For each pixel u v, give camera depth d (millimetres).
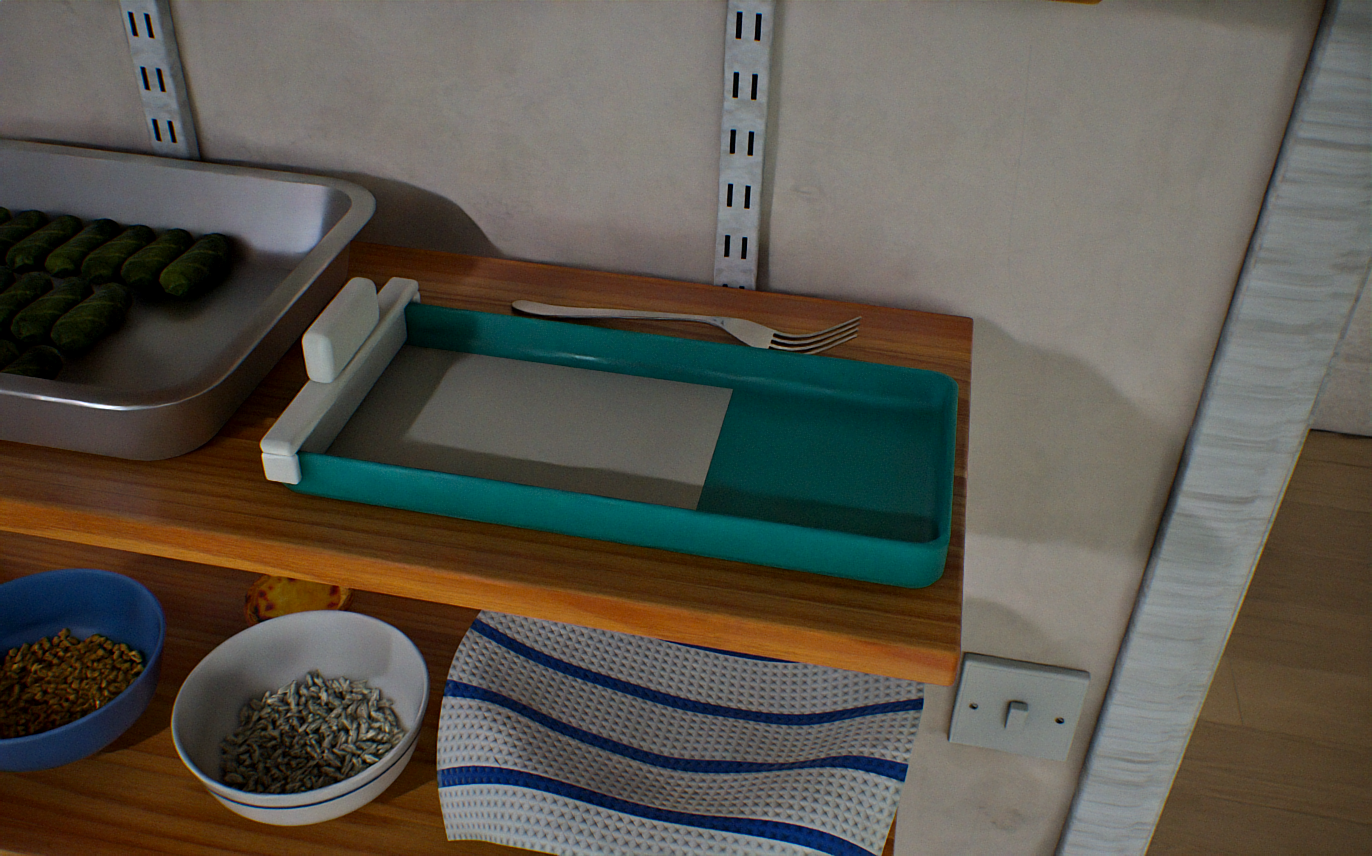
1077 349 755
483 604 558
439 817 786
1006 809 994
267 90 764
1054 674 893
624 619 546
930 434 628
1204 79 654
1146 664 861
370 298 619
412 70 738
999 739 939
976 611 886
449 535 571
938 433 626
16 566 957
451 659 893
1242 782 2413
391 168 778
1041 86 672
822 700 749
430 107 749
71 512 578
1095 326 745
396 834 776
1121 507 813
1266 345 712
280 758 788
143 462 607
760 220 743
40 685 834
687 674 777
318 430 588
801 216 742
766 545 543
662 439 618
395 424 622
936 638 528
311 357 583
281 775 779
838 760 690
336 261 713
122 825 775
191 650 893
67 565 959
